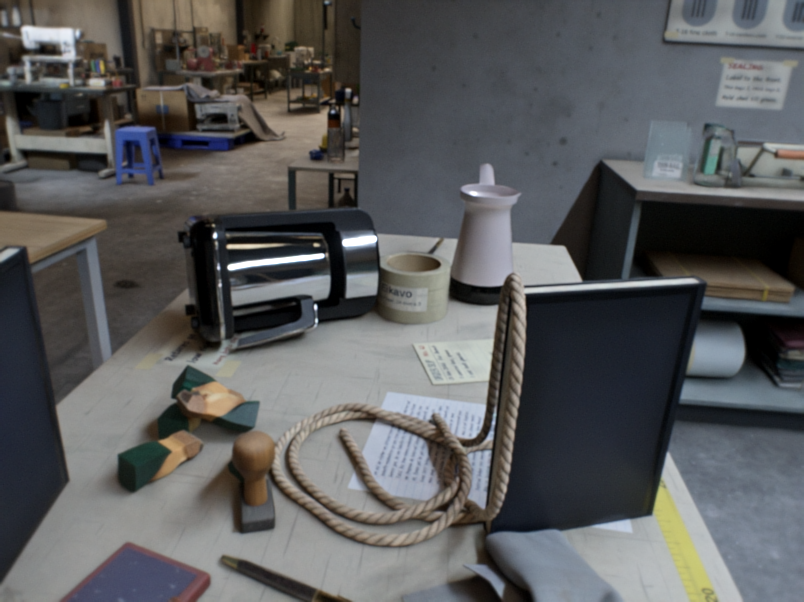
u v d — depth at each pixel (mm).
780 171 2244
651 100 2453
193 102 7472
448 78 2488
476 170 2608
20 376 460
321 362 763
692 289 455
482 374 749
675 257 2474
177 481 550
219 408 592
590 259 2631
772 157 2230
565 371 452
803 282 2346
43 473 496
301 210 832
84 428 616
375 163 2633
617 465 500
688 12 2319
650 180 2156
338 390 704
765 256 2609
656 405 487
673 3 2313
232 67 9426
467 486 528
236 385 705
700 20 2325
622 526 520
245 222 796
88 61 7622
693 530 519
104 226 1820
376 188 2671
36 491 485
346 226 848
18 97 6788
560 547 475
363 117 2570
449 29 2423
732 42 2342
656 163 2139
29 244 1594
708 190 2041
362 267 834
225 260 729
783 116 2432
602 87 2451
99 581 429
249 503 507
